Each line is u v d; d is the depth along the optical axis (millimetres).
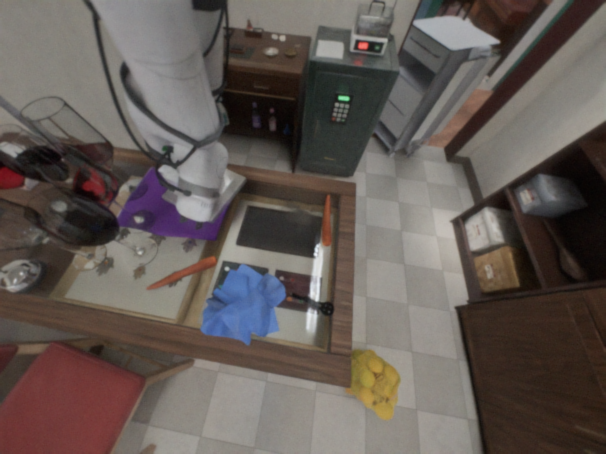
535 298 892
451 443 1041
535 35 2134
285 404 1091
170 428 1028
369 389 846
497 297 1171
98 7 148
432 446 1034
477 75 1304
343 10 1169
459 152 1866
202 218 393
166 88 202
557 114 1235
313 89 1168
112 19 151
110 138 1021
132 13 146
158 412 1055
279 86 1176
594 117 1060
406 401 1116
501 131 1606
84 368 737
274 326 433
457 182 1866
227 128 1813
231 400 1090
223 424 1044
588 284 810
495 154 1629
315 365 405
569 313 770
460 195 1797
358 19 976
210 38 287
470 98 2515
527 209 1123
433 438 1048
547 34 1216
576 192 1043
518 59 2306
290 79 1133
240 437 1024
